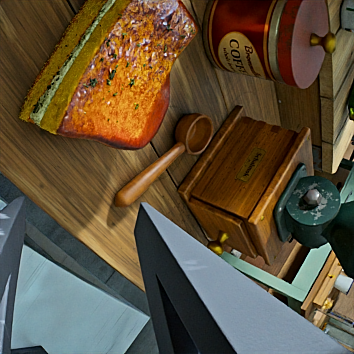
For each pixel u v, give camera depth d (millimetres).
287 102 548
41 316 452
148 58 227
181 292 65
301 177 387
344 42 438
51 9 207
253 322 55
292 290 1632
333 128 520
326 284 1645
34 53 211
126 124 235
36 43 209
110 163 303
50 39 216
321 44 301
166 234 76
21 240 79
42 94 210
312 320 2047
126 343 653
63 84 201
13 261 70
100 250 331
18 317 418
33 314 439
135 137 246
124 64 214
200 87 362
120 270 366
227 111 423
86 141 274
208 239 500
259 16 288
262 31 290
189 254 70
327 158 589
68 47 212
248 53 311
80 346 543
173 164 373
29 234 885
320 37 300
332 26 381
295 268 2284
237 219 363
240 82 419
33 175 246
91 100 206
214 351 54
